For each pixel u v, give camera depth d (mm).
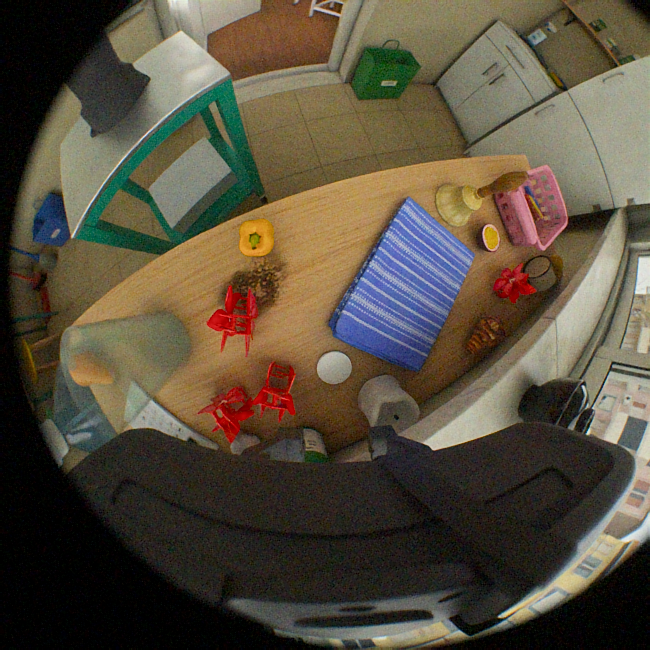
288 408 212
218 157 600
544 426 68
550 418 169
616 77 266
